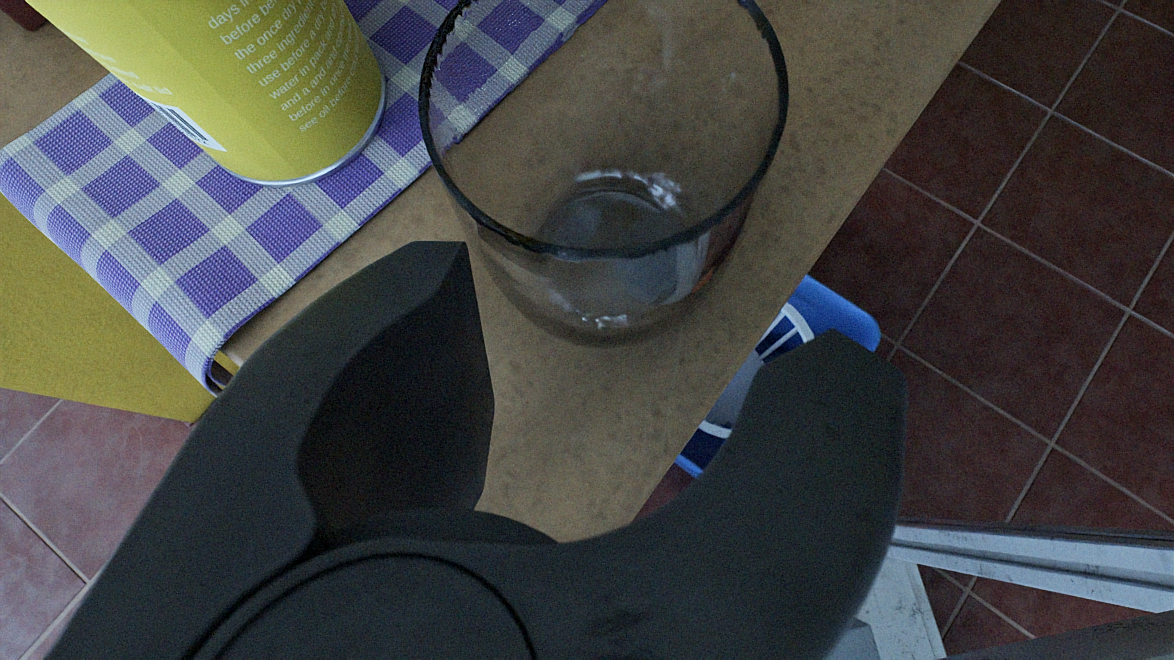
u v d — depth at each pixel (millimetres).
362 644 69
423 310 118
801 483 86
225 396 95
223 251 233
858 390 105
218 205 239
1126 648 236
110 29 161
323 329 109
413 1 261
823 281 1016
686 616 71
